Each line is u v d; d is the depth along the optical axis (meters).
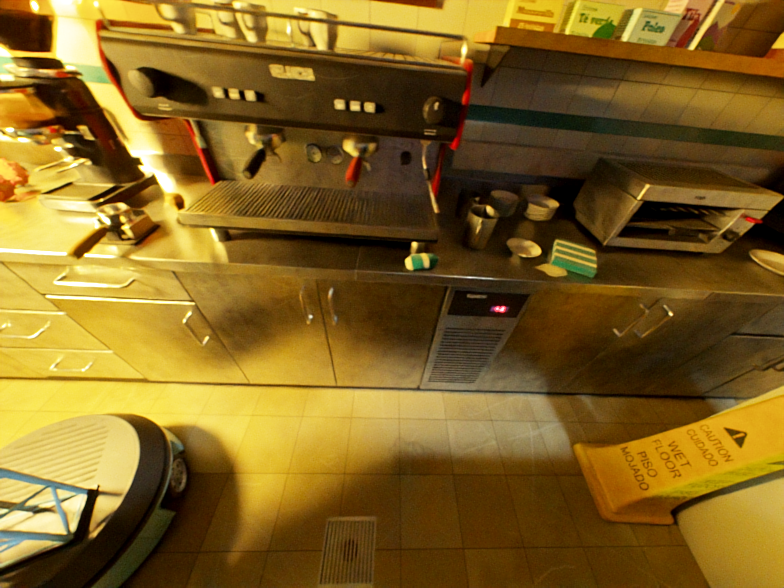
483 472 1.205
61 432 0.919
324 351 1.093
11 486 0.806
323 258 0.779
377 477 1.157
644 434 1.394
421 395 1.447
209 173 0.807
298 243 0.824
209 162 0.797
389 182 0.866
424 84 0.532
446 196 1.188
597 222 0.975
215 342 1.039
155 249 0.743
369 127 0.581
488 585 0.949
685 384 1.343
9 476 0.625
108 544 0.766
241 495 1.073
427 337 1.031
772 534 0.850
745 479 0.835
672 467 0.924
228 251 0.765
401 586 0.929
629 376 1.276
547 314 0.940
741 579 0.910
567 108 0.974
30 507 0.748
